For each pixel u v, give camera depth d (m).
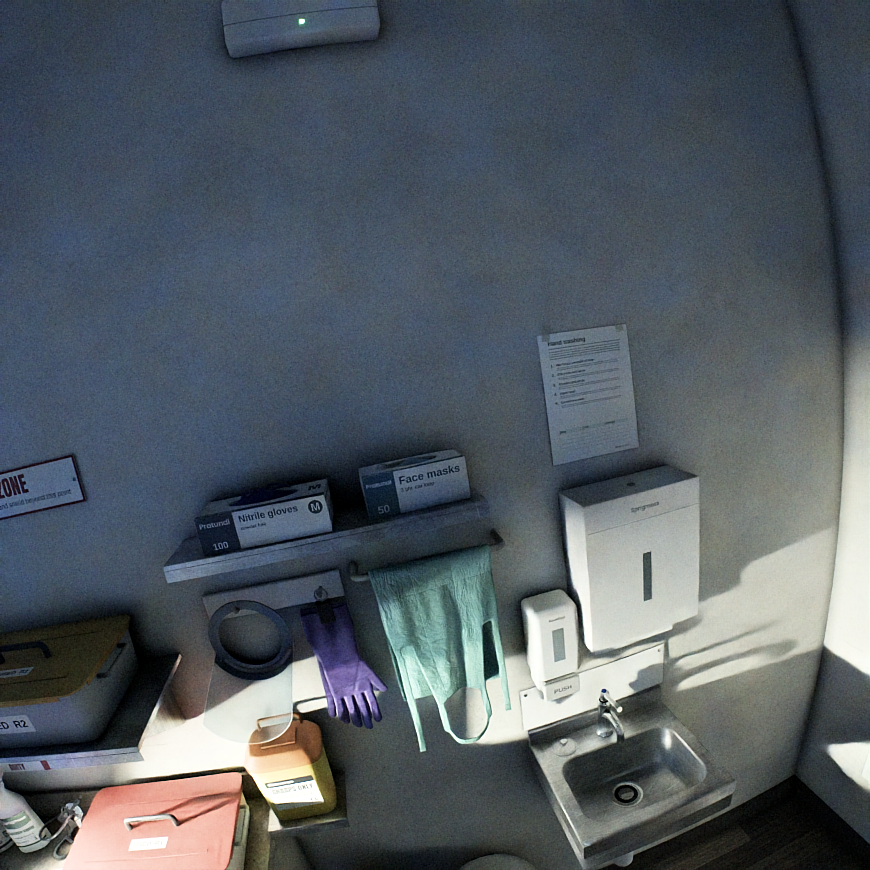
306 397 0.972
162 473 0.945
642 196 1.015
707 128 1.010
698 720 1.370
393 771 1.188
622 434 1.111
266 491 0.906
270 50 0.804
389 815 1.220
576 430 1.089
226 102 0.823
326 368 0.969
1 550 0.899
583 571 1.047
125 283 0.859
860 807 1.249
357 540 0.890
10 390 0.847
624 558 1.036
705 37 0.961
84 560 0.943
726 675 1.352
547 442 1.084
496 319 1.011
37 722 0.699
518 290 1.007
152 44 0.764
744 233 1.080
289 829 0.987
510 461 1.077
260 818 1.049
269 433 0.972
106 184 0.810
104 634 0.889
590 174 0.985
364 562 1.060
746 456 1.201
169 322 0.892
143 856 0.814
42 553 0.921
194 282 0.887
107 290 0.854
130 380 0.898
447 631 1.027
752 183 1.059
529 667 1.194
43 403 0.867
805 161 1.076
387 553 1.066
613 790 1.151
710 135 1.015
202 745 1.077
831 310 1.177
